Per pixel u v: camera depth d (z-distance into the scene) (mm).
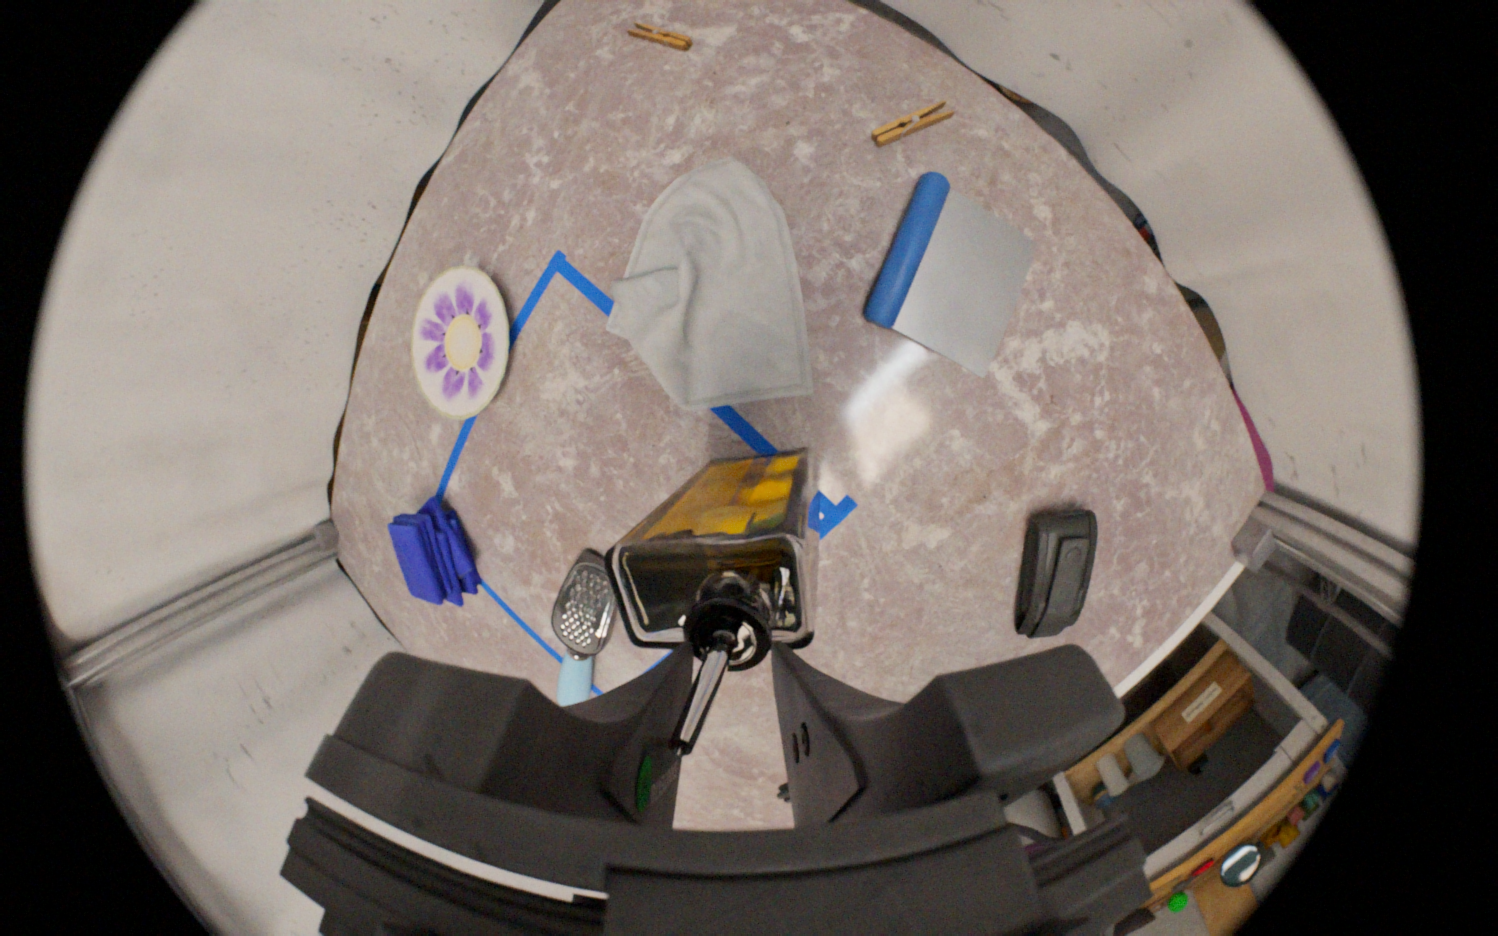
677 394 305
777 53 228
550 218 308
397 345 388
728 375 294
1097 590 265
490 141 301
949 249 236
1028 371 248
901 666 328
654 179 280
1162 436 222
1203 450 208
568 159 290
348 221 279
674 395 304
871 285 265
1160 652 255
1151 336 208
